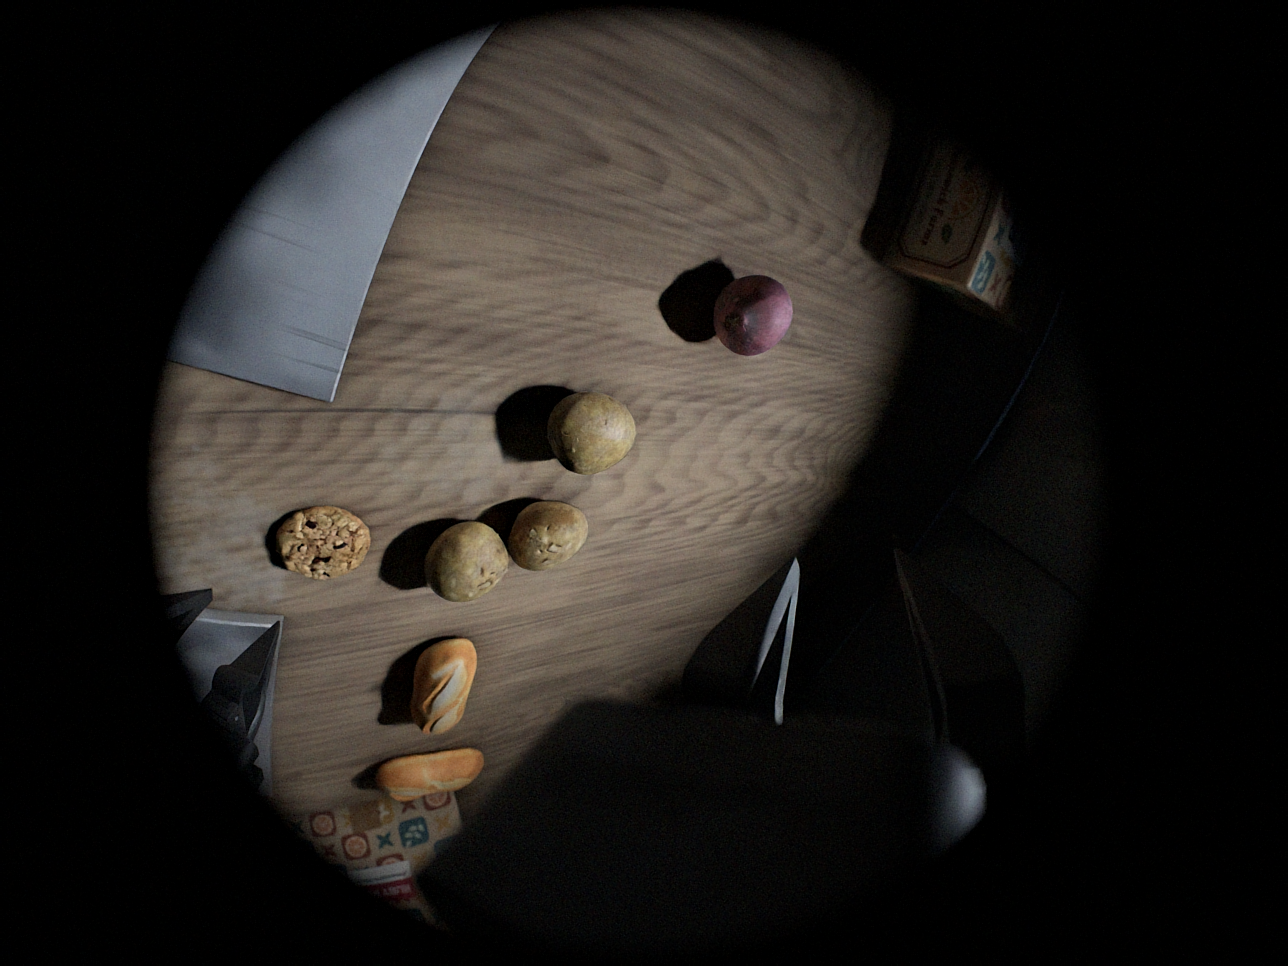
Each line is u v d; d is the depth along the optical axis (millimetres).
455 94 221
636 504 512
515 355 339
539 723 714
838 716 1472
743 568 747
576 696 719
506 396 355
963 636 105
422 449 345
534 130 254
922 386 704
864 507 866
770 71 293
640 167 300
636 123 279
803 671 1433
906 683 1259
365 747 527
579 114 260
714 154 318
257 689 215
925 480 973
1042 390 921
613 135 278
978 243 381
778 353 484
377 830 576
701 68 273
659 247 344
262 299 222
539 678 629
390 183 223
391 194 227
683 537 601
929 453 891
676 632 762
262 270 213
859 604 1294
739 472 578
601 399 353
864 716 1383
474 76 219
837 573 963
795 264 422
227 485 279
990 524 1052
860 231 437
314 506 322
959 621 110
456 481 377
